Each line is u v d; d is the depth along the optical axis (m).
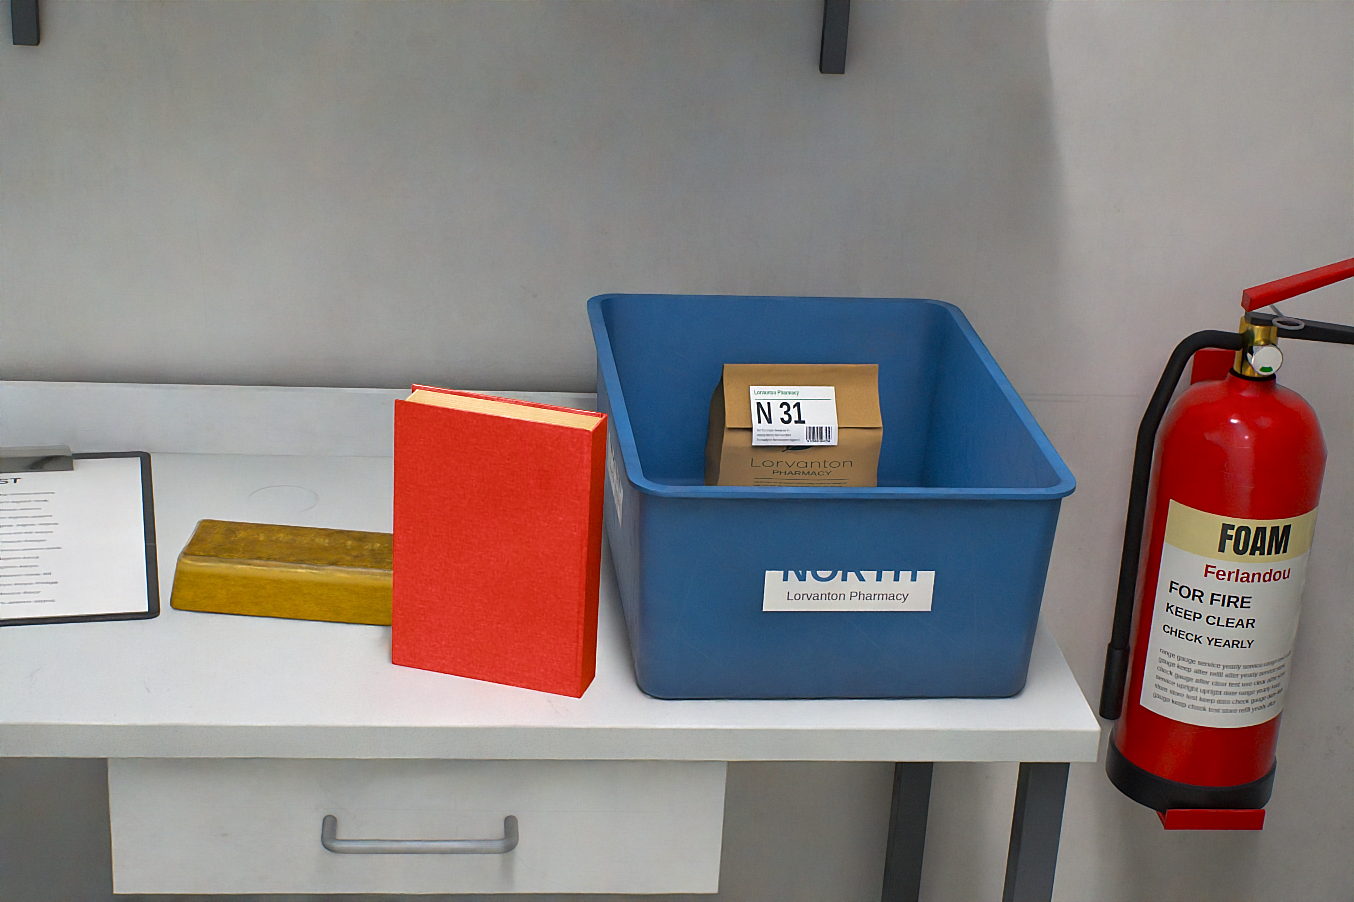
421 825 1.675
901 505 1.624
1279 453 1.975
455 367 2.054
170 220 1.981
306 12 1.924
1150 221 2.058
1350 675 2.254
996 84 1.998
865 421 1.916
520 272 2.025
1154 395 2.012
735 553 1.625
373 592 1.747
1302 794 2.302
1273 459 1.974
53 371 2.023
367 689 1.664
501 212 2.003
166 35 1.921
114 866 1.666
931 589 1.654
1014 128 2.014
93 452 2.028
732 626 1.650
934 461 2.000
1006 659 1.687
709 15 1.954
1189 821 2.088
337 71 1.944
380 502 1.965
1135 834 2.303
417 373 2.053
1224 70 2.011
